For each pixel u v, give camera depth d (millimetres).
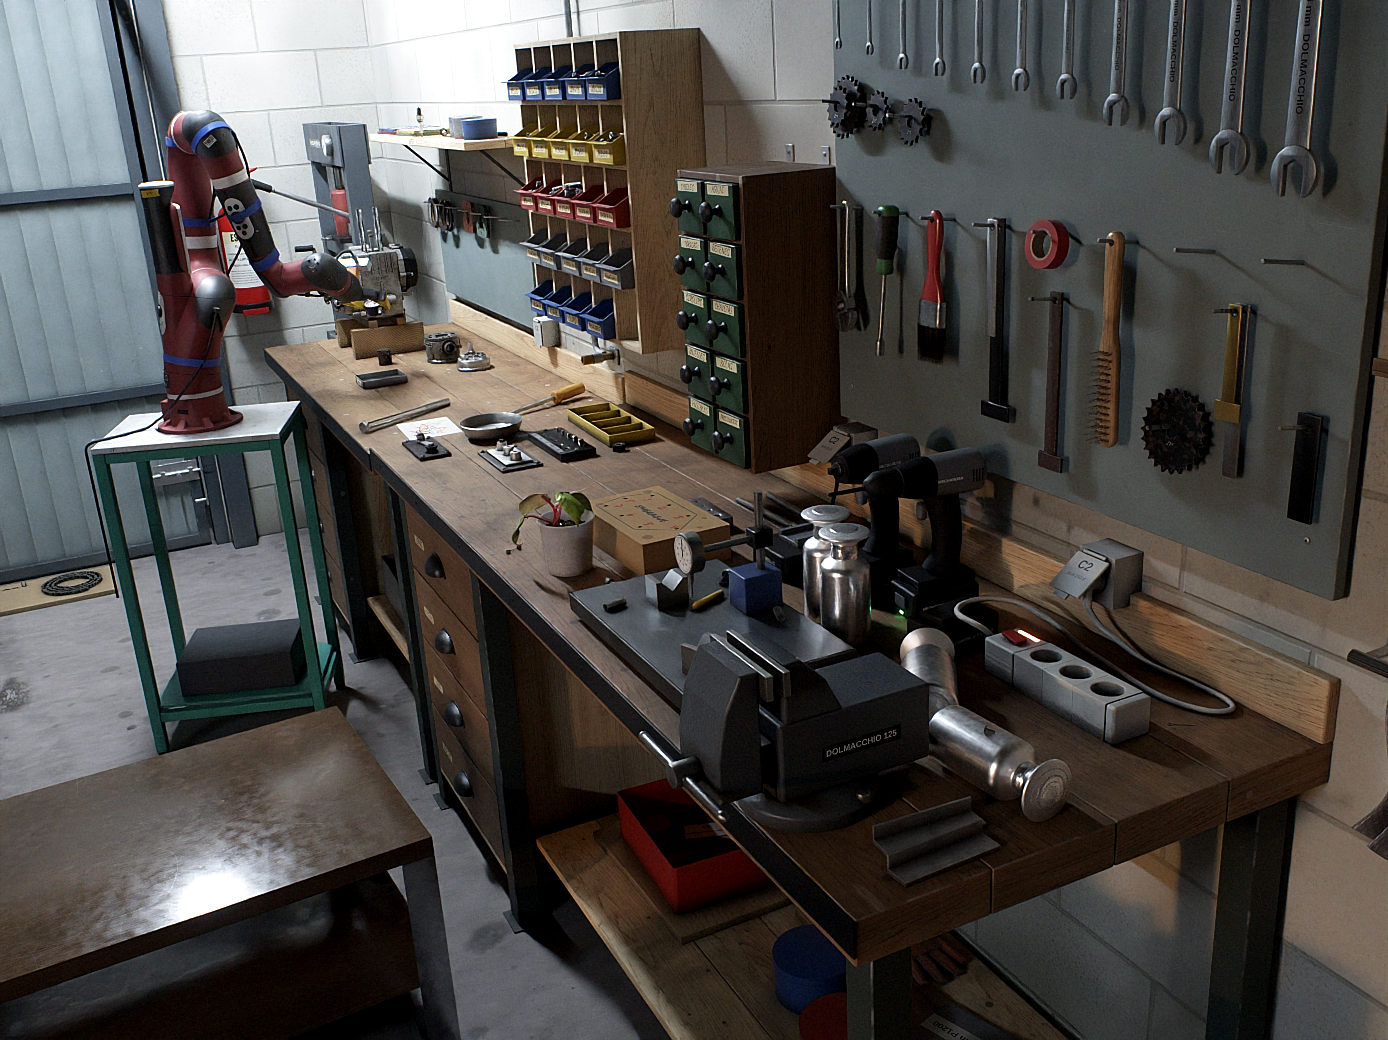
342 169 4334
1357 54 1272
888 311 2082
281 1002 2287
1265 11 1355
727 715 1316
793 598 1980
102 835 2313
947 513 1850
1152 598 1707
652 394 3037
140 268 4776
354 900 2561
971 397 1932
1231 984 1623
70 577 4783
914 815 1362
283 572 4783
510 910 2763
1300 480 1409
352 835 2266
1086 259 1660
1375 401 1362
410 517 2892
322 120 4862
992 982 2177
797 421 2260
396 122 4722
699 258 2253
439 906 2294
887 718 1409
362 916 2510
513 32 3455
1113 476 1693
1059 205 1685
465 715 2780
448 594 2701
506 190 3760
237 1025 2238
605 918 2400
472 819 2926
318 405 3463
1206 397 1527
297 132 4835
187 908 2091
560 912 2754
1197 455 1528
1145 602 1700
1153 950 1851
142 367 4870
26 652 4220
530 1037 2402
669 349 2686
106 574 4818
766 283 2159
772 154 2372
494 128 3396
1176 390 1551
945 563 1874
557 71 2786
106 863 2227
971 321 1896
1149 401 1610
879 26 1957
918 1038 2052
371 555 3990
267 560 4915
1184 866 1760
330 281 3385
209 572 4828
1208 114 1446
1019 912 2134
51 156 4553
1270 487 1469
